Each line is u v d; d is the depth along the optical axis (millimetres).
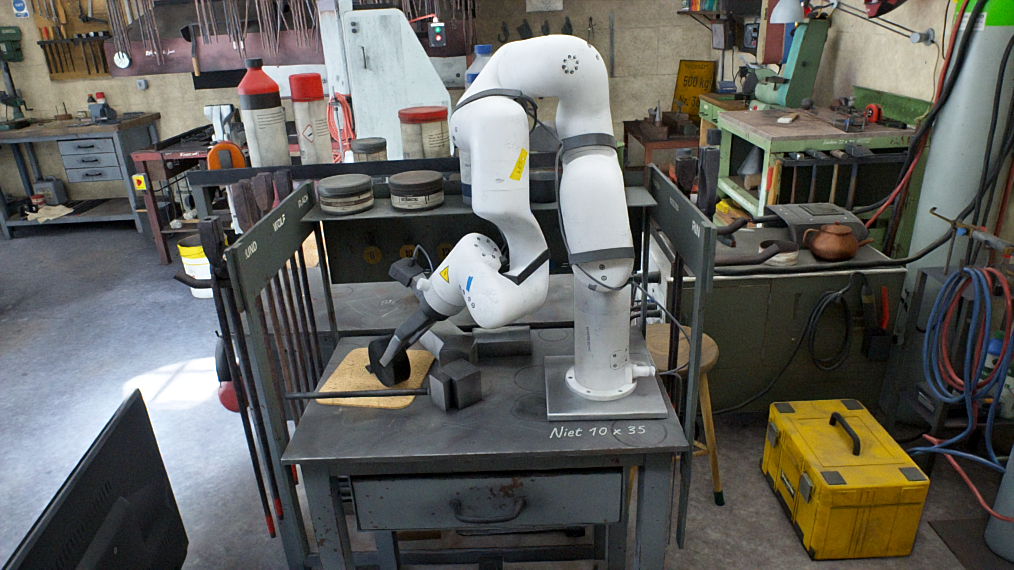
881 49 2811
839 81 3193
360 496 1075
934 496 2016
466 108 933
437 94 3145
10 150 5590
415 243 1314
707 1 4313
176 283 4101
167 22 3952
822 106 3384
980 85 1896
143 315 3660
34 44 5246
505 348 1285
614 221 926
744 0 4013
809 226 2170
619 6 5098
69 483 1363
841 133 2464
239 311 926
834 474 1754
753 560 1830
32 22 5180
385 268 1336
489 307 936
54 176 5519
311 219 1169
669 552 1877
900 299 2116
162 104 5428
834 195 2463
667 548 1891
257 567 1901
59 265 4554
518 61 921
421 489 1068
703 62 5056
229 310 1409
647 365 1205
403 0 3581
